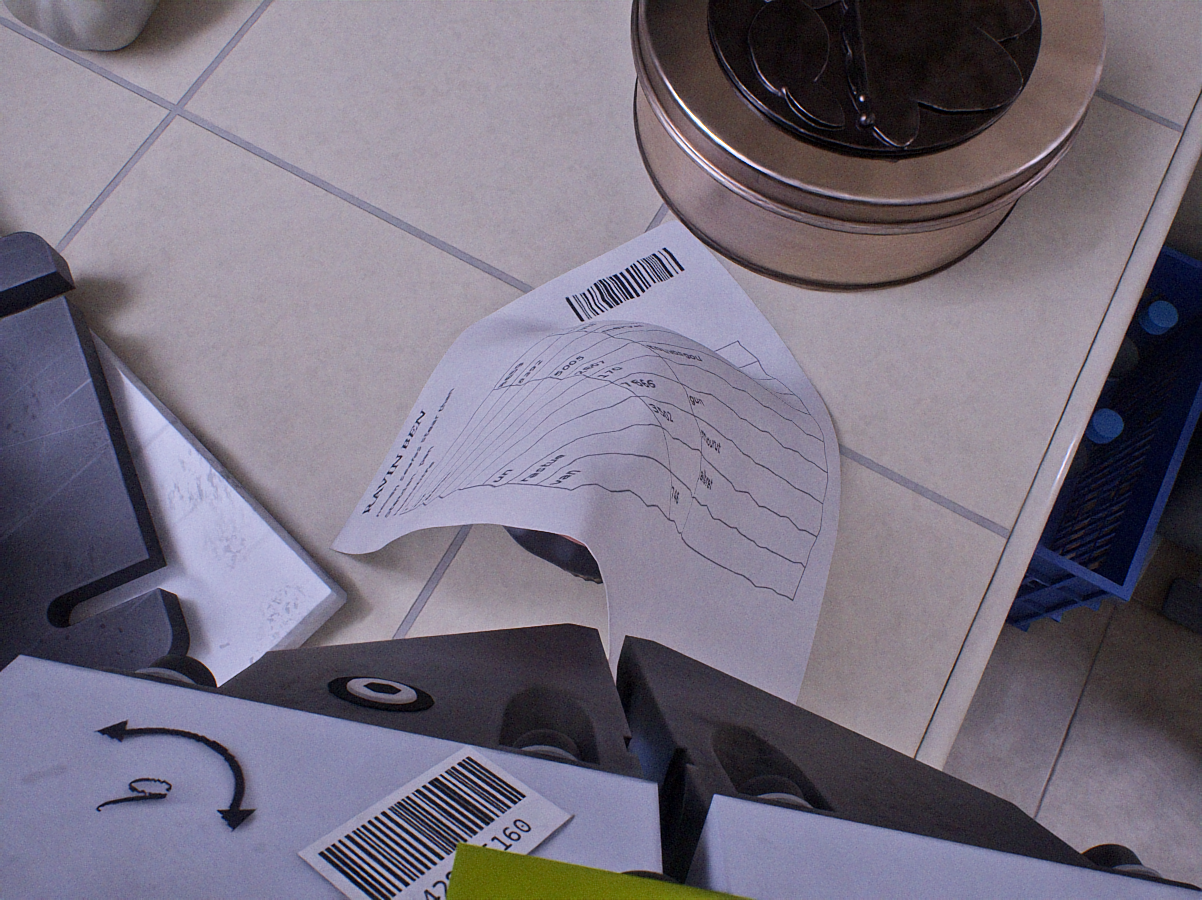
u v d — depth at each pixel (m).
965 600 0.247
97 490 0.231
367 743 0.059
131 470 0.240
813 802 0.074
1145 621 1.148
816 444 0.243
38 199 0.282
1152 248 0.281
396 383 0.265
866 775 0.081
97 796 0.050
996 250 0.280
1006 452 0.260
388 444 0.259
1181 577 1.166
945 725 0.237
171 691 0.060
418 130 0.291
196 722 0.058
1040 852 0.070
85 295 0.272
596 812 0.058
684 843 0.068
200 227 0.279
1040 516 0.255
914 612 0.246
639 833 0.057
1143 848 1.067
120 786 0.051
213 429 0.260
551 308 0.271
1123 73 0.301
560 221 0.281
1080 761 1.096
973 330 0.272
